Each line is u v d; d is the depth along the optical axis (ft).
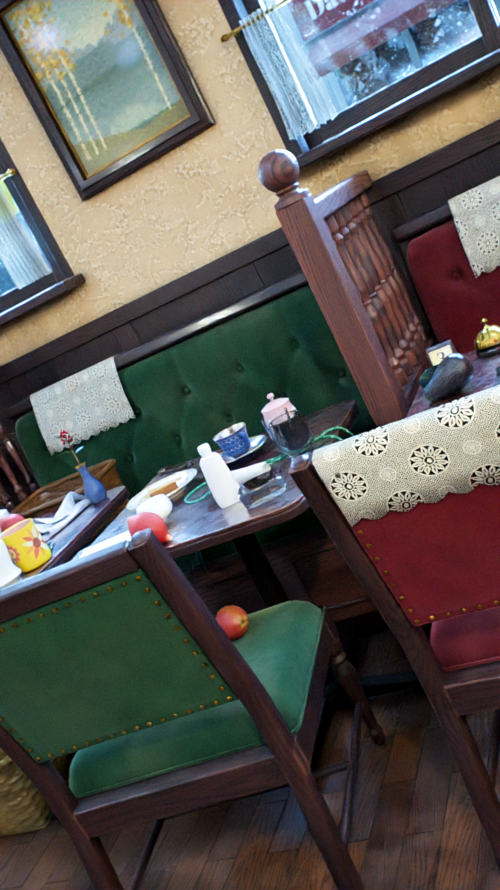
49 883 6.817
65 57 8.483
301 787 4.877
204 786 5.039
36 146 8.984
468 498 4.023
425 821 5.539
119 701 4.821
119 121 8.570
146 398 9.272
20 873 7.129
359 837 5.685
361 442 3.980
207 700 4.764
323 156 7.752
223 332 8.802
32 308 9.268
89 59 8.419
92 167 8.842
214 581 8.153
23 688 4.829
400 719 6.624
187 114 8.342
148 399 9.265
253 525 5.542
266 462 6.530
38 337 9.882
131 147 8.637
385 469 4.006
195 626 4.470
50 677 4.766
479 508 4.039
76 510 7.874
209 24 8.003
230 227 8.698
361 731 6.716
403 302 7.869
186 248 8.926
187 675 4.678
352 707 7.066
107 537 6.732
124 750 5.349
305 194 6.115
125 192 8.888
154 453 9.415
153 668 4.665
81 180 8.847
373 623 7.919
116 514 9.095
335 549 7.619
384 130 7.906
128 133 8.590
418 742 6.278
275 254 8.644
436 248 7.810
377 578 4.427
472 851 5.142
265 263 8.711
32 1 8.366
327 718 6.861
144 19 8.039
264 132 8.235
